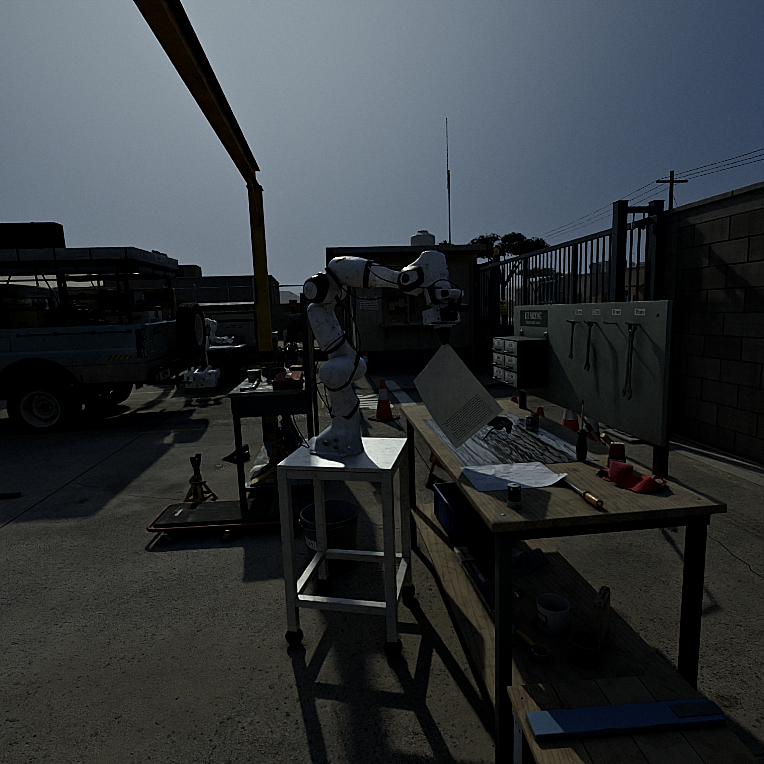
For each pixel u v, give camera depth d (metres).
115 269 5.683
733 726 1.503
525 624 1.651
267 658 1.873
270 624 2.078
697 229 4.387
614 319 1.593
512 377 2.145
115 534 3.004
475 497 1.332
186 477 4.029
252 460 4.436
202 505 3.153
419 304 13.576
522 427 2.076
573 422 4.494
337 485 3.717
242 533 2.956
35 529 3.118
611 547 2.628
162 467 4.323
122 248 5.616
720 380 4.222
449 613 2.109
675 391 4.772
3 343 5.622
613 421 1.628
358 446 1.940
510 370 2.171
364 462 1.822
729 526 2.821
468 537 2.178
